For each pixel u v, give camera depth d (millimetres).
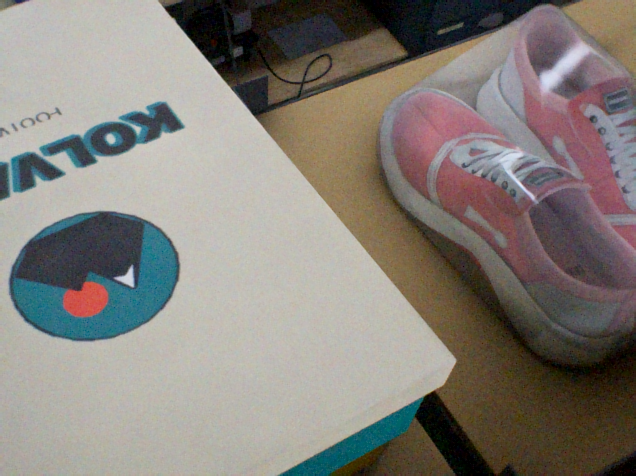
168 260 442
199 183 469
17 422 393
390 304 433
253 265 442
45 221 452
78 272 436
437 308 721
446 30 2966
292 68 3046
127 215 456
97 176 470
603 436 665
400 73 866
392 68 869
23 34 526
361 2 3243
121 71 512
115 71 512
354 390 407
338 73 3041
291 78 3020
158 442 390
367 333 423
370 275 441
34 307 425
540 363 697
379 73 865
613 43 900
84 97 500
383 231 761
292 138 815
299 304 431
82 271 437
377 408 413
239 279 437
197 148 482
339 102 842
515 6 3044
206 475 382
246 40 2964
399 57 3103
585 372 694
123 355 412
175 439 391
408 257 747
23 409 396
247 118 495
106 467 383
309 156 804
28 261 439
